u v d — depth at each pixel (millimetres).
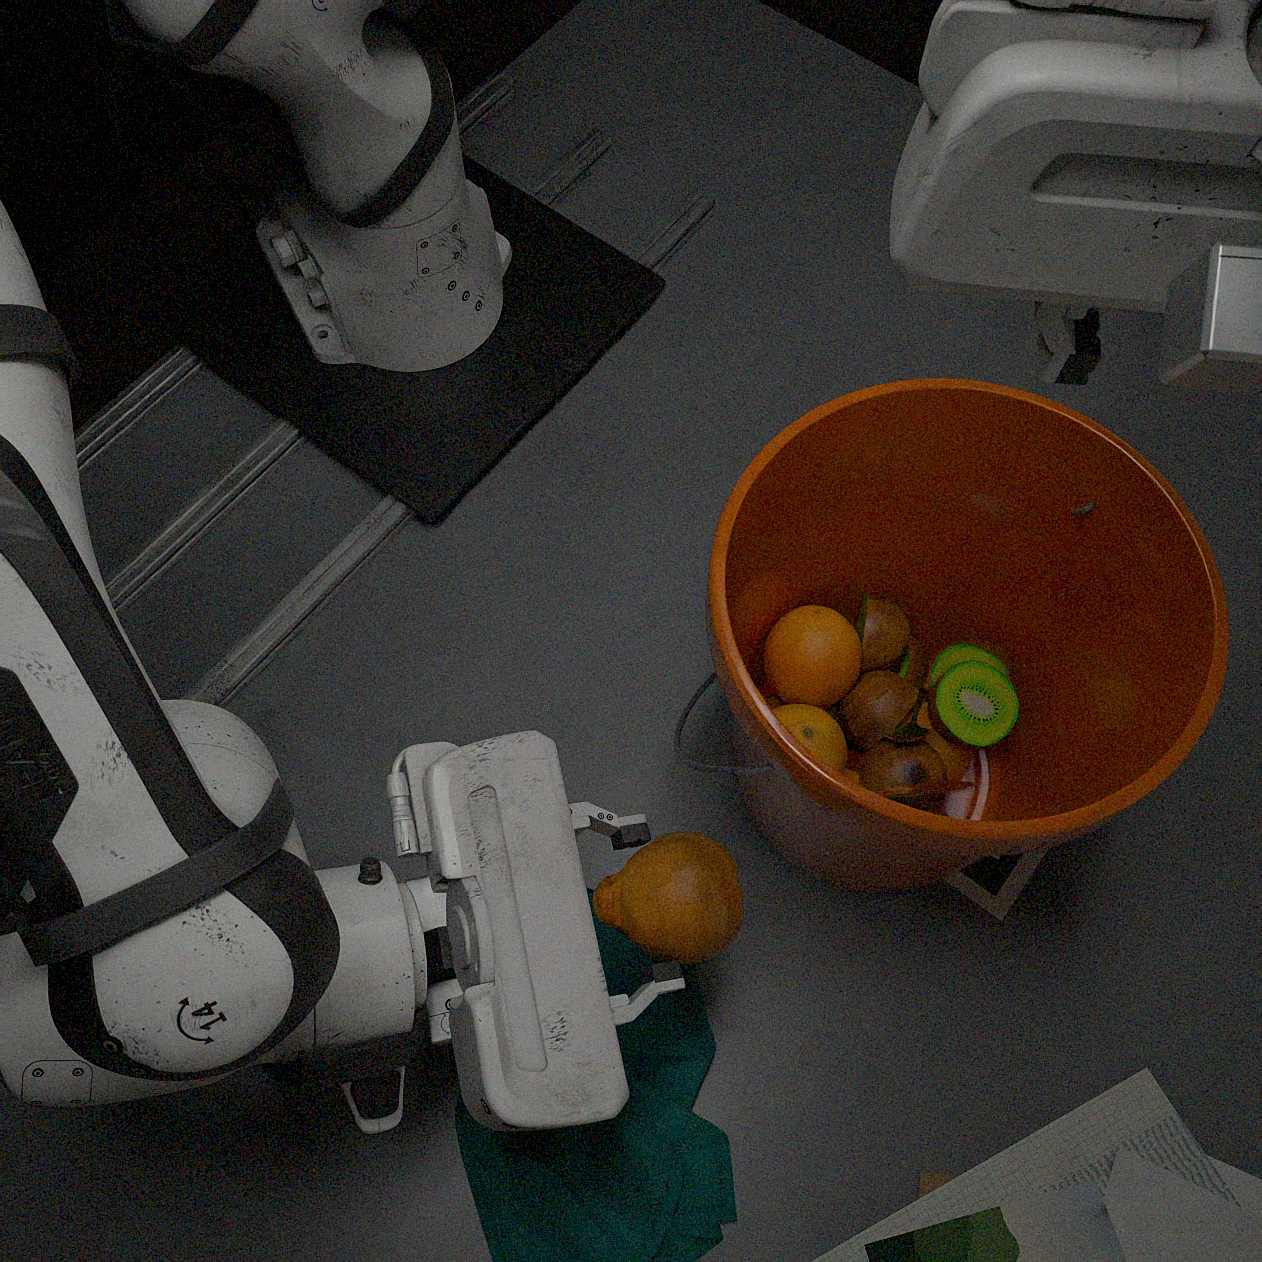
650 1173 738
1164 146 296
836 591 849
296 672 907
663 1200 737
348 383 983
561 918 634
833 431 692
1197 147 295
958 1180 766
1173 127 290
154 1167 768
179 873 423
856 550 811
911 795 753
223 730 538
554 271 1033
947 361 1032
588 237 1048
